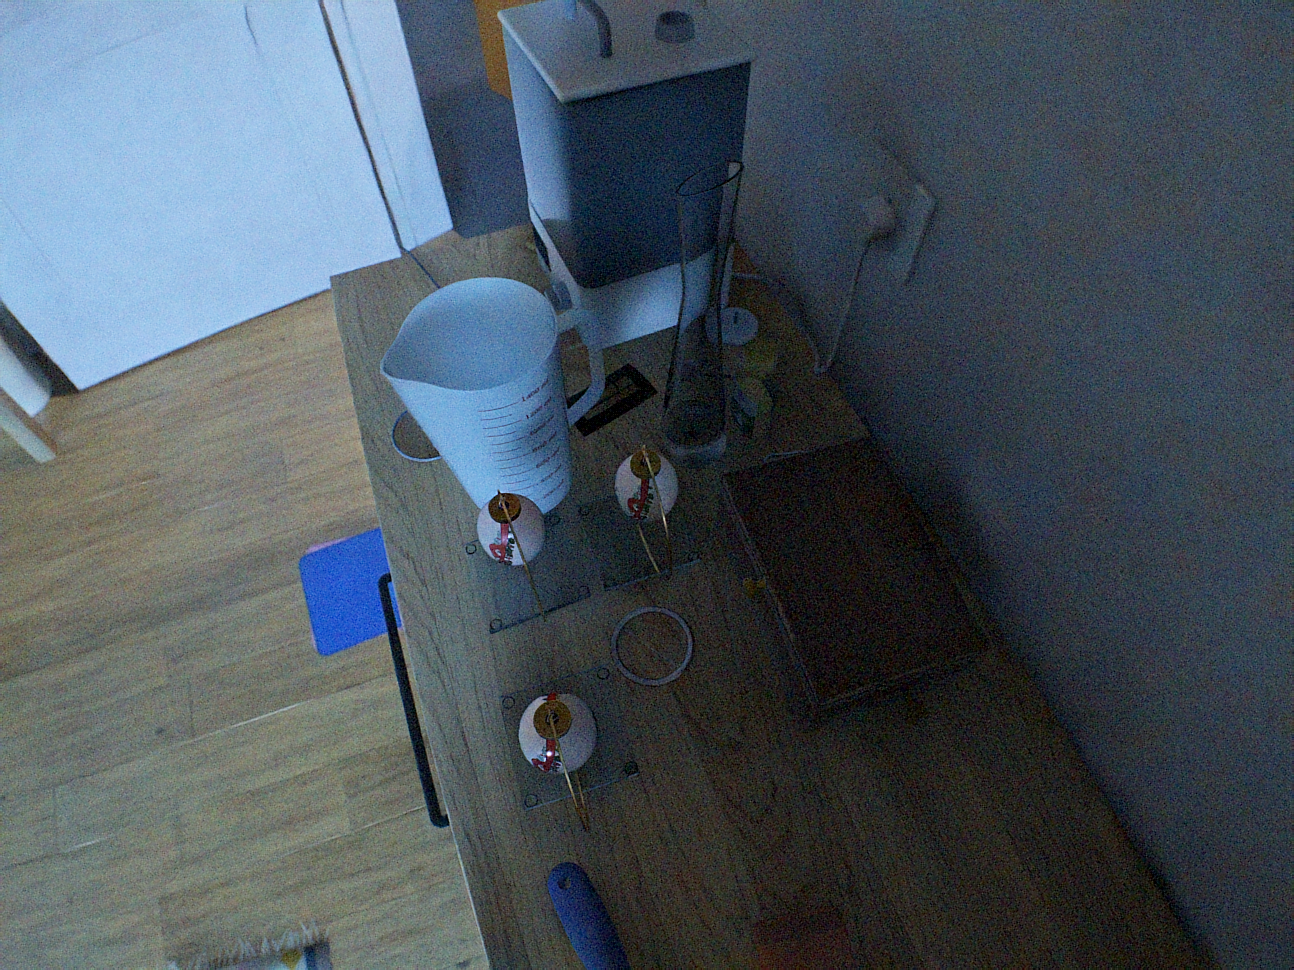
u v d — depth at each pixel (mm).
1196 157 336
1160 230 371
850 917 500
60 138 1399
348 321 803
